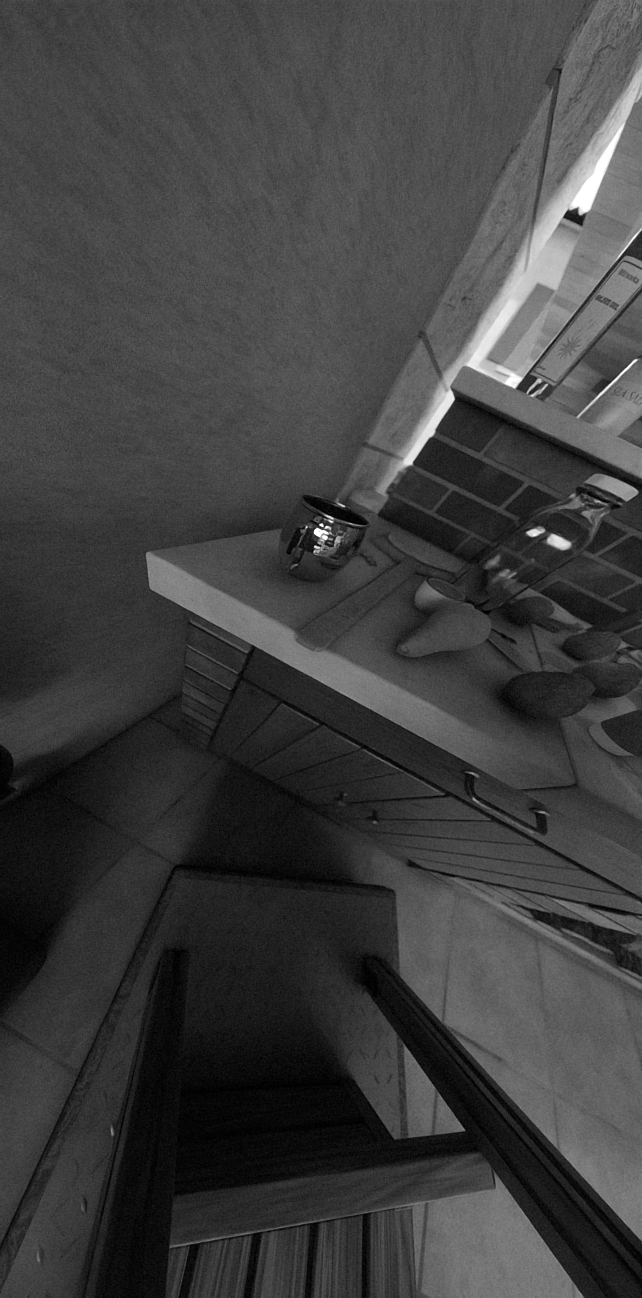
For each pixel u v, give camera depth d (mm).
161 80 160
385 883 820
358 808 662
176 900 539
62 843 645
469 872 654
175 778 822
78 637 431
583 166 498
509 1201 519
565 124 401
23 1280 298
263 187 223
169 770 832
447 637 271
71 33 135
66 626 398
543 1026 716
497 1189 524
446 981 711
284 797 893
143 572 434
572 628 586
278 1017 482
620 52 368
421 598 366
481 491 614
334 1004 515
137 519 358
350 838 875
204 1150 335
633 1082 700
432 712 245
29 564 299
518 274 618
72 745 681
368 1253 305
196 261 225
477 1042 653
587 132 438
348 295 351
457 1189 298
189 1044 433
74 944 552
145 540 392
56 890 593
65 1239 317
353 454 675
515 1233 498
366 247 323
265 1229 250
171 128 173
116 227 185
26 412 215
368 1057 485
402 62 231
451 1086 366
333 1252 297
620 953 810
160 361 255
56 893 590
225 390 321
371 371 495
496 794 362
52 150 151
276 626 251
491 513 634
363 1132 382
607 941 808
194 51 161
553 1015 739
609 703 385
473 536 684
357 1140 371
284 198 237
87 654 476
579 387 3042
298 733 492
